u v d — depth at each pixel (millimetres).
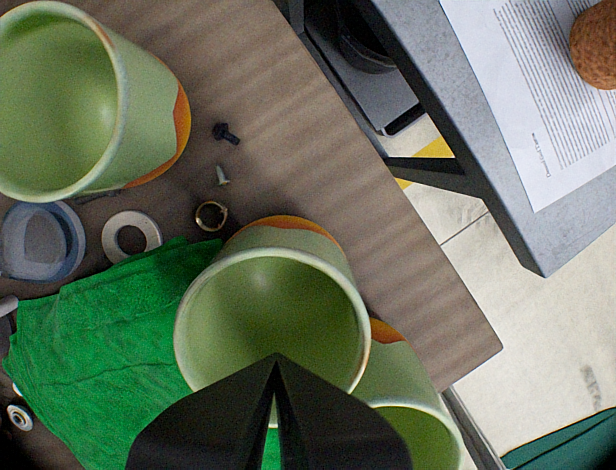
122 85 124
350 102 941
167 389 209
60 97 188
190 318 146
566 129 282
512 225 296
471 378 1249
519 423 1286
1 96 144
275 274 238
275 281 239
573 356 1259
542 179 287
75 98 200
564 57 275
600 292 1232
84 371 215
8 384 251
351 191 242
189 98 231
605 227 295
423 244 248
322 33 899
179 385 204
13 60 141
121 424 222
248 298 231
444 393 805
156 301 195
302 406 78
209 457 55
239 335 199
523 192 288
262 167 238
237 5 225
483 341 259
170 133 173
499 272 1203
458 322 257
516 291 1215
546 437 1293
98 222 238
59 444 259
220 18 226
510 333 1234
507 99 278
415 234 247
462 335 258
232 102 232
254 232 165
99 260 241
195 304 151
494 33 271
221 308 200
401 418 215
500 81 276
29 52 146
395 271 250
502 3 268
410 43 271
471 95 277
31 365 226
